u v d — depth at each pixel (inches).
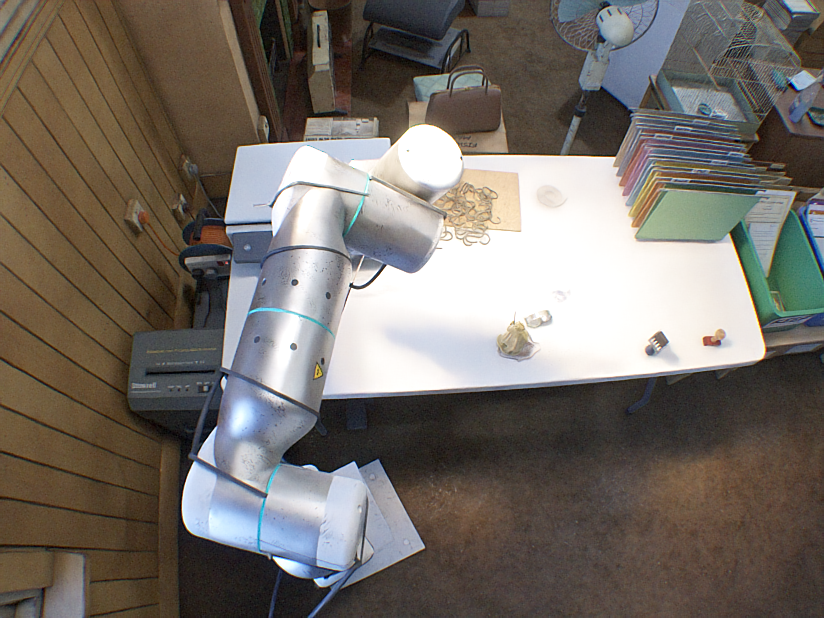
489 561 68.14
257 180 51.82
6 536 33.69
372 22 102.10
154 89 68.03
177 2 55.62
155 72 65.66
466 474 73.49
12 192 37.87
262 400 19.50
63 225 46.77
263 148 53.67
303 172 23.73
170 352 58.50
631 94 100.06
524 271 54.22
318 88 93.88
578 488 72.36
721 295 53.26
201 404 56.82
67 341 47.20
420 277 53.83
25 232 40.14
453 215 56.36
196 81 68.55
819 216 58.07
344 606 65.37
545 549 68.69
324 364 21.73
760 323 55.53
